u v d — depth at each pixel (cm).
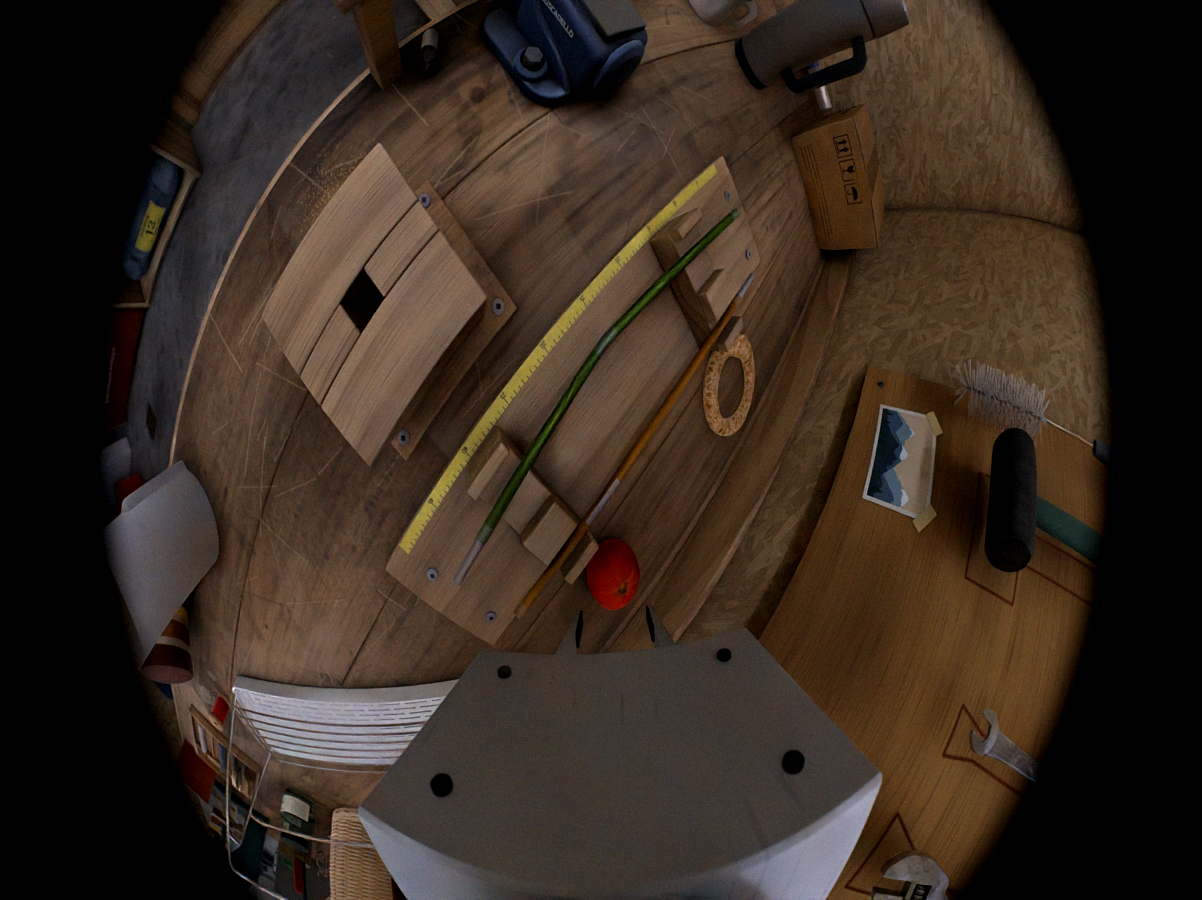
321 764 15.5
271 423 12.5
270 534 13.1
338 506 17.1
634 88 22.0
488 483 18.3
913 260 31.0
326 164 11.0
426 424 19.0
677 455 34.4
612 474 28.7
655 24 20.5
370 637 19.7
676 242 23.2
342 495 17.2
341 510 17.3
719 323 26.9
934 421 18.8
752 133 31.1
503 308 20.1
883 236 40.1
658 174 25.7
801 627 21.9
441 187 16.9
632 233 25.8
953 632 9.2
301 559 15.2
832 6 10.7
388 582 20.3
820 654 19.0
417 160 15.2
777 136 34.2
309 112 38.1
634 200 25.1
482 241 19.6
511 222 20.4
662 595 35.9
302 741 13.1
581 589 31.4
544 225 21.7
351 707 17.4
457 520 21.9
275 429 12.8
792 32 17.7
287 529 14.2
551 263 22.8
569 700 7.7
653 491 33.6
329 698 15.9
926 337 24.6
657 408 29.9
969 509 11.9
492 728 6.2
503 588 25.2
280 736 10.9
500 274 21.0
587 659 10.0
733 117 28.9
